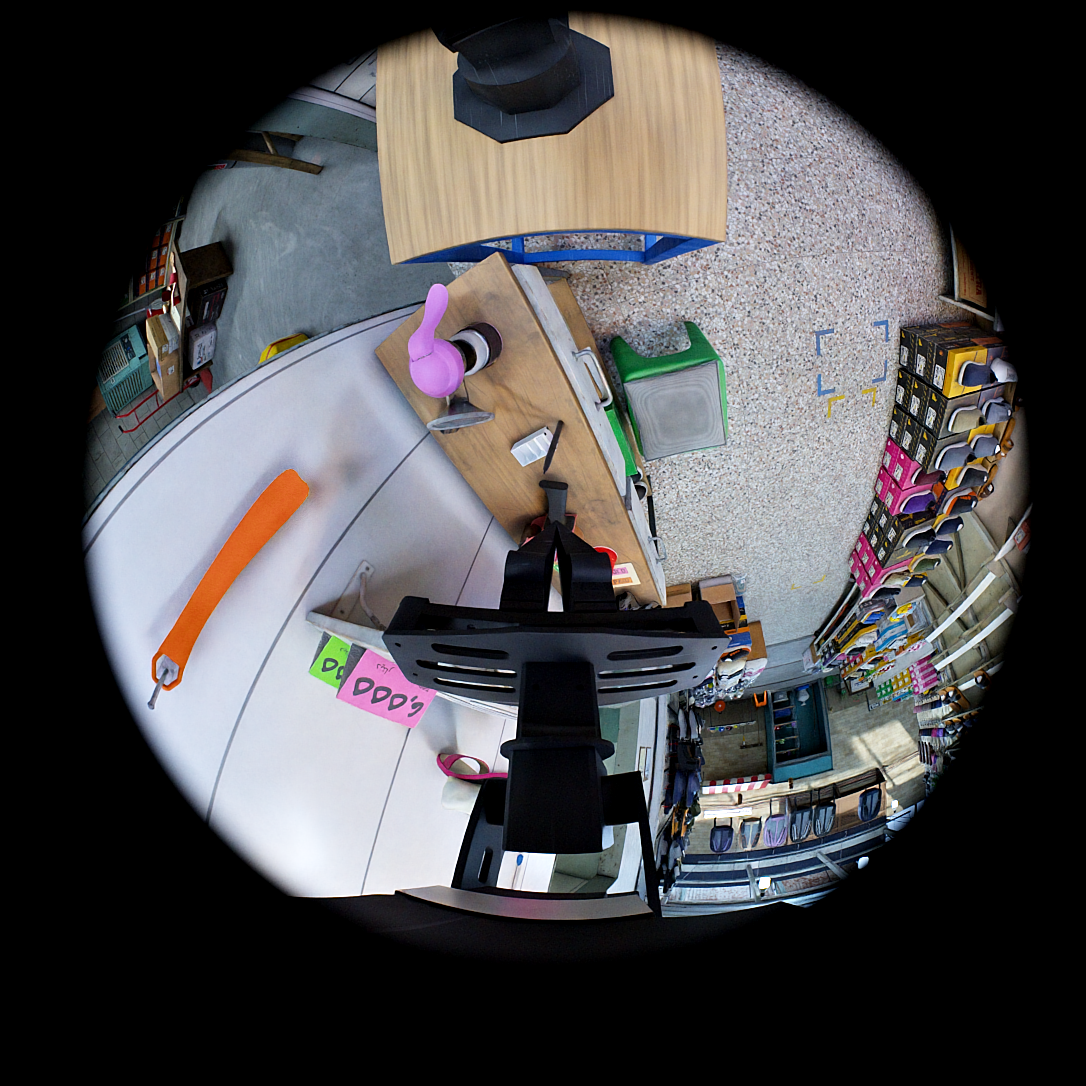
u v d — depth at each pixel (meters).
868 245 0.405
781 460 1.182
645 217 0.234
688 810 1.315
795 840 0.897
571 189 0.223
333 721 0.230
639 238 0.732
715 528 1.575
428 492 0.510
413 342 0.251
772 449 1.159
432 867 0.196
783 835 1.023
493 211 0.251
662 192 0.206
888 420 0.828
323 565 0.299
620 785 0.060
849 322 0.658
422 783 0.290
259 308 0.973
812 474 1.179
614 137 0.165
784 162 0.352
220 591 0.156
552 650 0.095
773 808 2.787
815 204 0.415
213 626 0.143
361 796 0.200
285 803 0.110
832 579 1.717
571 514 0.601
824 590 1.833
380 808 0.210
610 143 0.172
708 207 0.204
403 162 0.191
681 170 0.180
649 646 0.096
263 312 0.996
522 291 0.345
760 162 0.393
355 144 0.379
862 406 0.855
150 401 1.011
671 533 1.668
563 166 0.202
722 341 0.914
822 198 0.382
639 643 0.094
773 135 0.286
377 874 0.125
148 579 0.082
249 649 0.174
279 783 0.121
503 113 0.145
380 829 0.186
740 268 0.706
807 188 0.385
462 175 0.214
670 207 0.218
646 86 0.100
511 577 0.130
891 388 0.728
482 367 0.366
